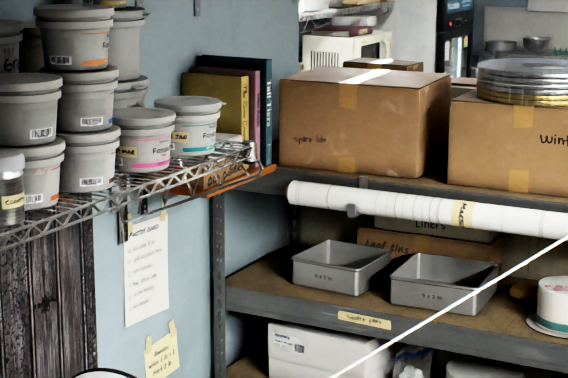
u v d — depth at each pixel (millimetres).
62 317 2481
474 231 3032
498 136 2642
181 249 2912
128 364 2747
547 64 2737
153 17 2679
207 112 2271
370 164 2816
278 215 3399
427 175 2819
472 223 2597
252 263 3280
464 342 2738
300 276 3021
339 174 2823
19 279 2333
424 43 6678
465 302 2799
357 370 2930
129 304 2716
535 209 2588
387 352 3035
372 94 2775
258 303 2993
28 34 2094
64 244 2459
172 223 2858
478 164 2678
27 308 2367
